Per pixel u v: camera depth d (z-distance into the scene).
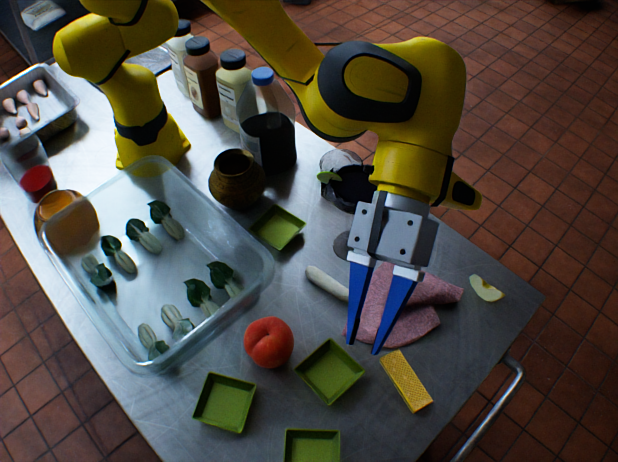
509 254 2.031
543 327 1.811
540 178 2.304
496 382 1.684
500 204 2.204
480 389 1.671
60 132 1.218
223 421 0.758
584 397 1.620
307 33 3.139
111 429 1.596
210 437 0.746
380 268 0.935
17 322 1.856
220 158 0.980
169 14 0.880
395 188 0.542
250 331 0.789
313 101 0.565
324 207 1.038
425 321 0.853
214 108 1.203
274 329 0.786
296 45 0.617
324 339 0.853
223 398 0.782
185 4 3.471
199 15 3.347
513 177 2.310
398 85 0.508
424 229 0.533
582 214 2.159
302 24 3.216
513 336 0.843
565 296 1.892
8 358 1.752
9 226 1.023
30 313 1.884
